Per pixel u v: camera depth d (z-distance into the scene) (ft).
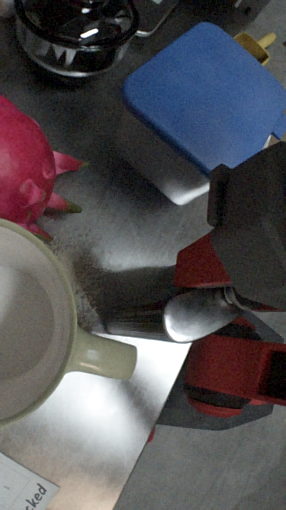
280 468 4.078
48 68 0.845
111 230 0.936
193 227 1.040
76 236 0.895
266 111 0.882
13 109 0.601
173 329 0.493
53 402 0.780
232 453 3.863
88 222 0.916
